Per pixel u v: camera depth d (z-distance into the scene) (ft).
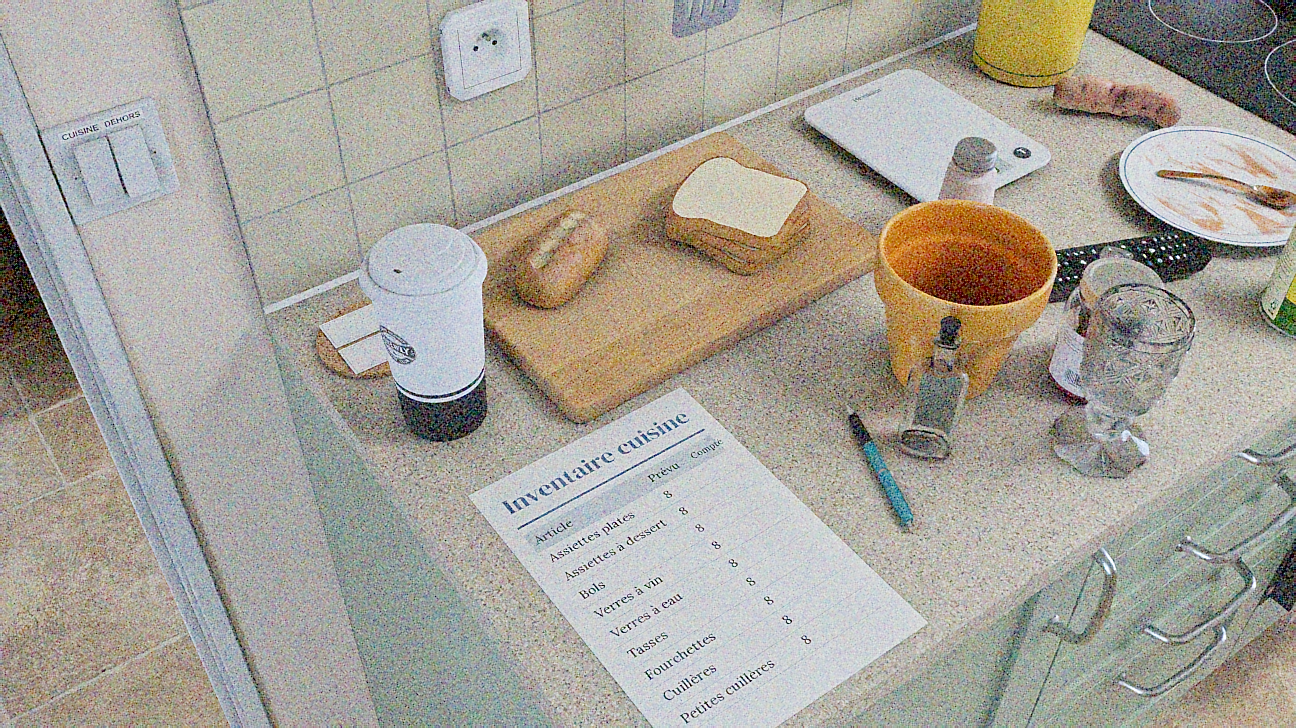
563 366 3.488
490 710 3.384
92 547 6.868
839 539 3.139
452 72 3.617
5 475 7.242
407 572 3.561
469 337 3.160
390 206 3.808
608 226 3.946
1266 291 3.739
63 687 6.238
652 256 3.839
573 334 3.583
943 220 3.489
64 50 3.002
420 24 3.500
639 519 3.184
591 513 3.198
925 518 3.193
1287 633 6.482
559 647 2.914
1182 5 5.096
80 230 3.294
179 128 3.292
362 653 4.967
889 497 3.224
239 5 3.159
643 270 3.790
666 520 3.182
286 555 4.483
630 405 3.480
